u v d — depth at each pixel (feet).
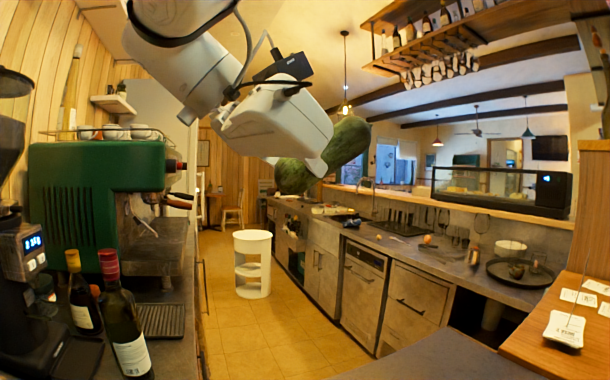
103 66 3.532
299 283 8.410
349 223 5.924
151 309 1.878
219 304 7.221
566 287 1.234
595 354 0.453
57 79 2.084
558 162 11.654
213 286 8.422
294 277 8.855
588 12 1.617
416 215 6.128
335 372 4.497
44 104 1.898
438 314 3.347
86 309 1.294
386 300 4.707
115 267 1.013
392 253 4.176
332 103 17.996
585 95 5.500
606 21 1.416
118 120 4.712
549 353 0.680
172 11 0.461
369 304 5.003
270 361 4.836
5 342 0.573
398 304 4.254
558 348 0.676
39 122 1.849
